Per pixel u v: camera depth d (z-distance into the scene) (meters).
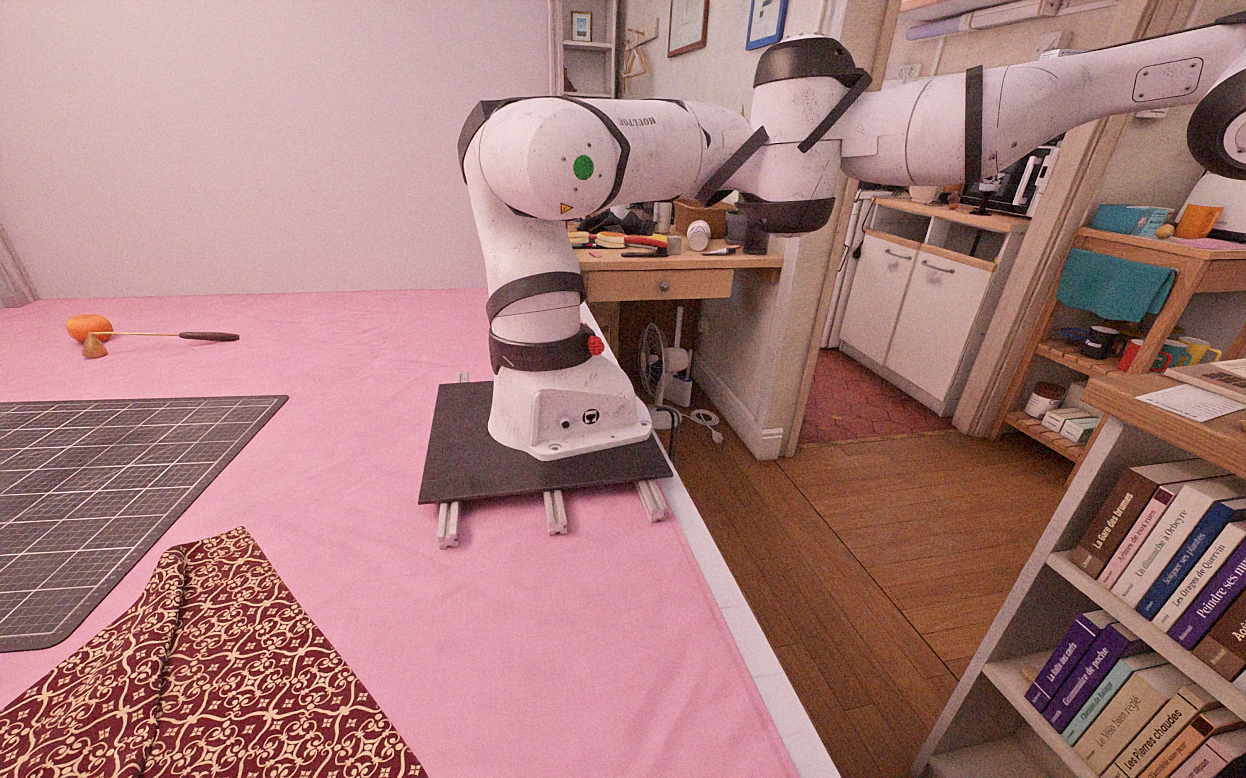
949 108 0.521
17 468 0.625
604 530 0.570
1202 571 0.564
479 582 0.499
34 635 0.430
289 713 0.383
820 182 0.607
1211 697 0.577
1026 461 2.016
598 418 0.669
